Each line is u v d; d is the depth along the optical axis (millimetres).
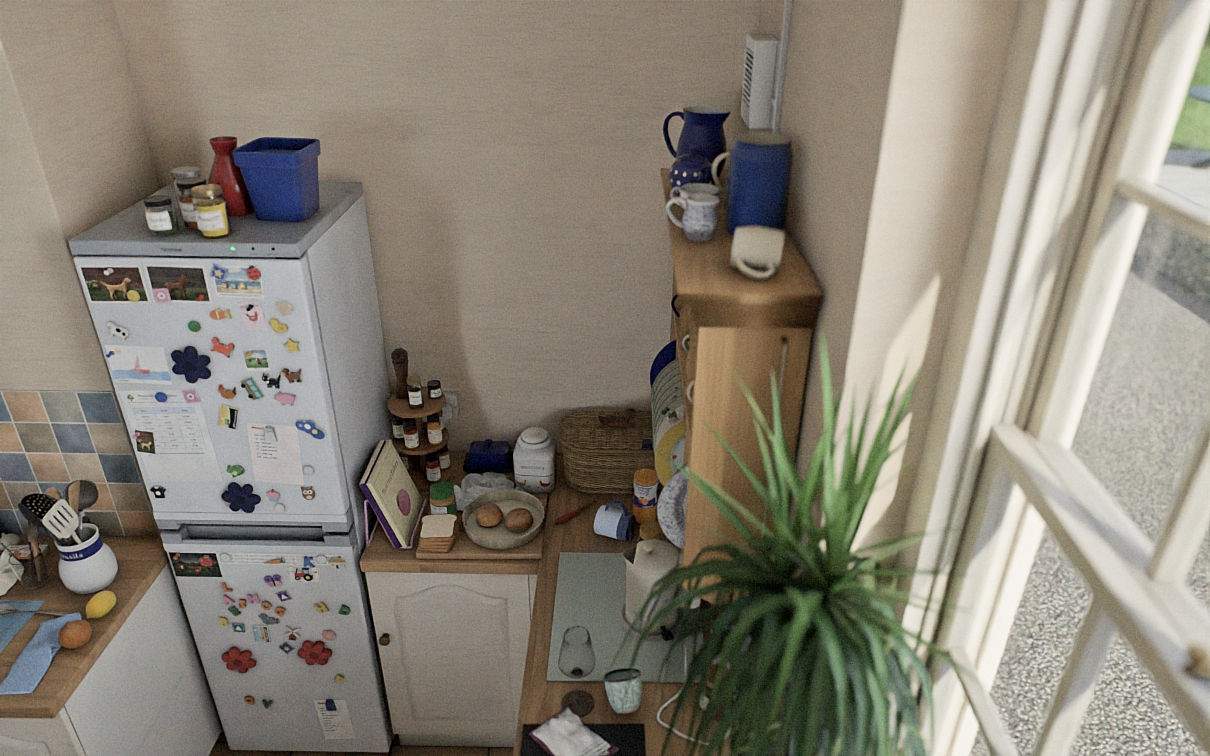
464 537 2506
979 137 1173
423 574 2478
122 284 2018
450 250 2603
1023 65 1074
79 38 2125
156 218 1983
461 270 2634
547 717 1961
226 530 2427
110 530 2512
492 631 2588
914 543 1446
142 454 2255
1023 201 1125
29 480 2424
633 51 2320
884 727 1193
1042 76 1048
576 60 2332
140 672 2340
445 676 2685
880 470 1318
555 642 2158
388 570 2446
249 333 2079
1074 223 1135
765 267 1540
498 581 2490
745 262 1541
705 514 1767
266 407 2182
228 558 2417
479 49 2320
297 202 2083
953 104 1152
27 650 2101
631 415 2808
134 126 2368
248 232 2040
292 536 2436
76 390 2287
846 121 1373
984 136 1172
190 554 2421
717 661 2044
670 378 2186
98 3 2200
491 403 2866
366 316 2522
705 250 1674
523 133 2430
